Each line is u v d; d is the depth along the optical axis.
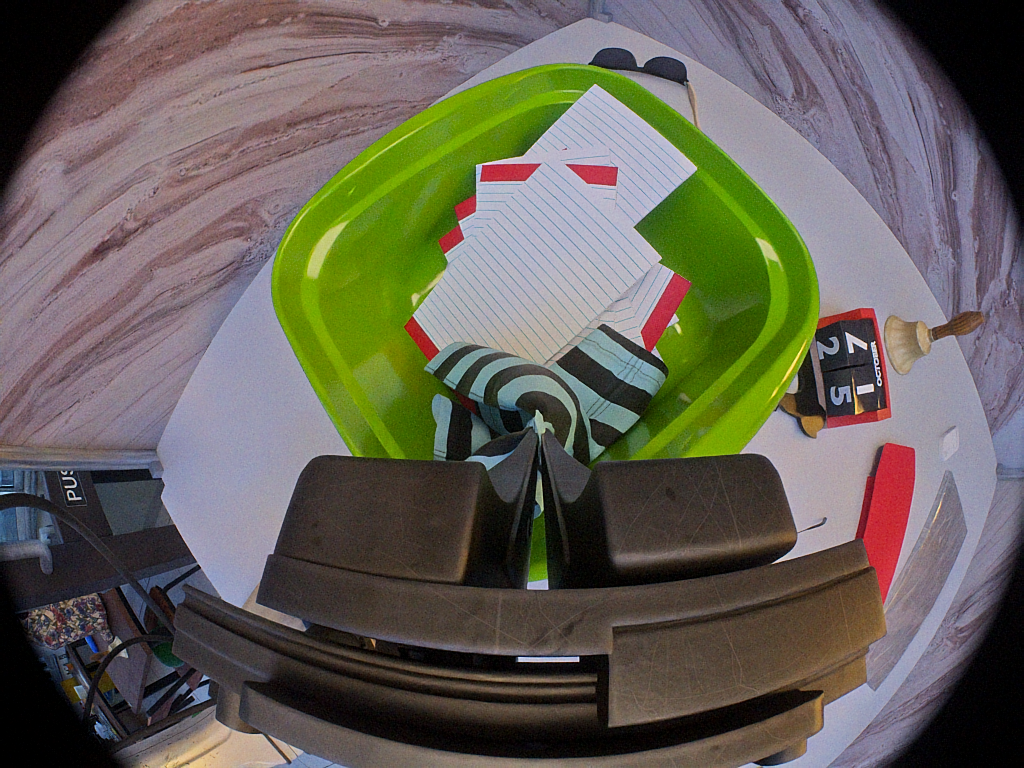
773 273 0.202
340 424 0.186
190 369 0.353
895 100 0.144
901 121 0.159
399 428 0.223
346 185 0.212
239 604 0.323
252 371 0.349
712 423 0.174
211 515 0.336
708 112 0.342
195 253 0.267
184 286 0.278
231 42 0.134
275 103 0.222
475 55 0.344
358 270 0.272
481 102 0.214
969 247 0.165
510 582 0.062
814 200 0.316
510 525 0.058
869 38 0.105
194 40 0.105
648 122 0.220
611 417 0.258
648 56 0.362
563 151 0.229
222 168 0.229
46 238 0.094
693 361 0.288
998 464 0.208
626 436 0.251
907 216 0.253
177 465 0.349
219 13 0.101
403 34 0.252
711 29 0.282
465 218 0.283
